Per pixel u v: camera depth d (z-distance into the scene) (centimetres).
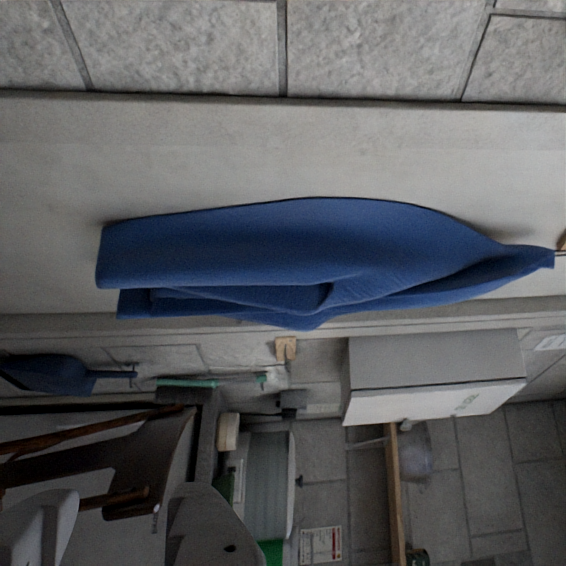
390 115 71.3
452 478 213.7
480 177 94.2
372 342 141.7
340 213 97.5
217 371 156.4
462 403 150.7
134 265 87.7
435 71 68.1
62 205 88.1
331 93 69.3
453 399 145.5
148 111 66.0
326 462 210.6
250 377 158.3
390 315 134.1
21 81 62.2
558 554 202.3
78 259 102.7
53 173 81.2
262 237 96.9
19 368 129.0
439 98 72.2
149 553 140.3
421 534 200.2
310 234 98.7
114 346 133.5
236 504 164.7
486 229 109.7
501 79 70.5
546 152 90.3
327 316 98.0
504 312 139.2
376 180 91.6
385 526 200.1
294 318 97.0
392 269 98.0
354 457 213.2
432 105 71.7
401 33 62.6
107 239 90.5
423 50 65.1
